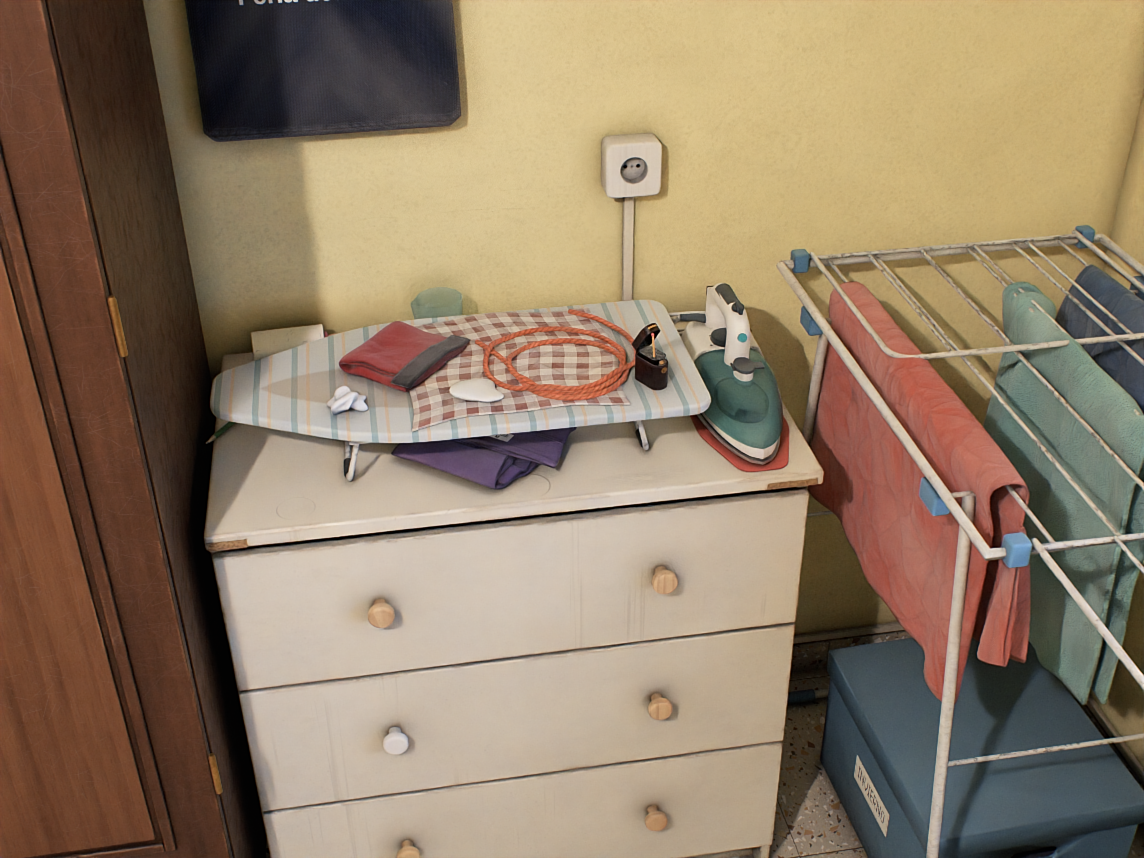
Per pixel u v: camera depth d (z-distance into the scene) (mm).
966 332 2192
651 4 1813
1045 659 1846
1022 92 1978
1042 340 1790
